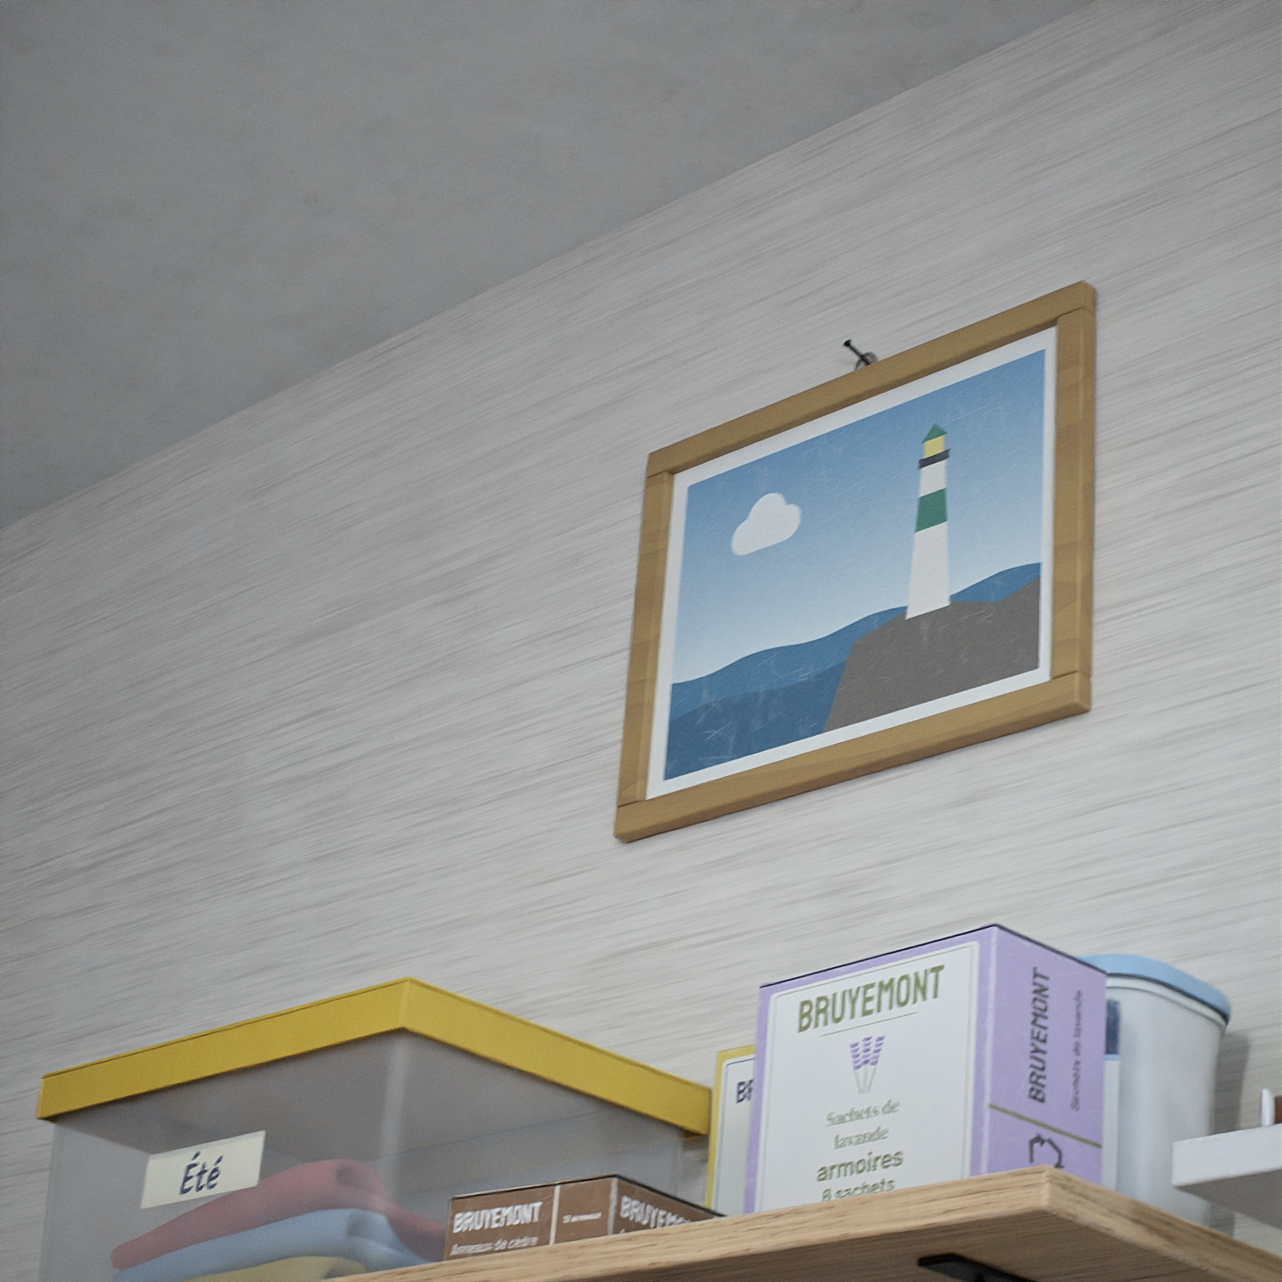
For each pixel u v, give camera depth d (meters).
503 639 1.998
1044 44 1.825
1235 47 1.700
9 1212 2.177
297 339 2.262
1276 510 1.547
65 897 2.287
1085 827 1.561
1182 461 1.609
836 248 1.898
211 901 2.136
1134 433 1.643
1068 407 1.666
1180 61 1.729
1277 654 1.510
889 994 1.317
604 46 1.891
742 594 1.823
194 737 2.237
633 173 2.021
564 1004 1.811
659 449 1.924
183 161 2.049
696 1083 1.657
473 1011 1.550
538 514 2.023
